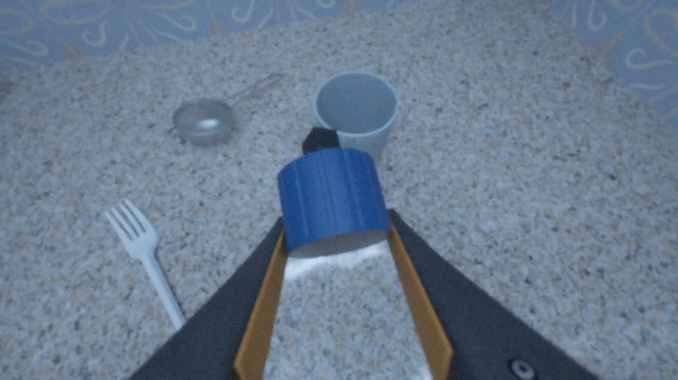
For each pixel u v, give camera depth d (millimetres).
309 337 258
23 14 375
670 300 264
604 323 257
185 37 451
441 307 61
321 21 468
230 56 435
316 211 81
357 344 255
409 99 385
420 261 77
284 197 92
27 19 381
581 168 329
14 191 337
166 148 359
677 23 325
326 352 253
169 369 51
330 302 271
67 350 259
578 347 249
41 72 431
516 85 391
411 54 425
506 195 317
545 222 301
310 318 265
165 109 389
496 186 322
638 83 374
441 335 55
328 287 278
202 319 62
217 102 354
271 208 318
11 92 413
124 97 402
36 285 286
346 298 273
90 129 377
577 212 305
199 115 383
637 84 375
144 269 291
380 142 250
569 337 252
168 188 333
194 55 438
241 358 53
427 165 337
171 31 438
